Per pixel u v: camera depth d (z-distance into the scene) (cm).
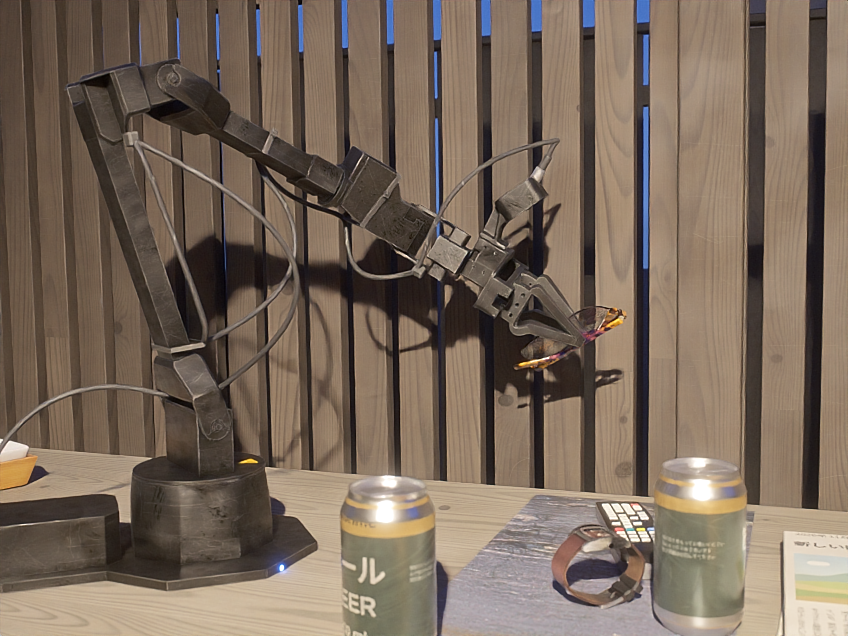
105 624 76.2
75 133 139.2
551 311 99.1
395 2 120.9
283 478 121.3
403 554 66.0
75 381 144.1
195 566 86.6
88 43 137.2
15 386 146.9
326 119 125.4
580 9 113.8
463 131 119.3
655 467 114.5
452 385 122.5
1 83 143.1
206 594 82.4
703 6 106.3
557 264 116.6
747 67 107.4
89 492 115.7
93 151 86.5
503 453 121.0
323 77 125.1
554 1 114.1
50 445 145.5
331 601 80.5
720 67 106.2
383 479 71.4
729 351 108.4
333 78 124.6
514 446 120.5
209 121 87.9
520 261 118.2
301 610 78.6
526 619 75.8
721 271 108.0
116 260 138.6
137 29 136.4
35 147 144.2
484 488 115.2
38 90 140.8
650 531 89.7
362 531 66.1
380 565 65.9
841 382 106.8
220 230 134.4
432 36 121.5
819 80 266.4
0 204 146.2
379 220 100.5
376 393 126.3
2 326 147.0
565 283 116.5
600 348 115.7
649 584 82.8
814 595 74.2
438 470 126.1
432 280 122.9
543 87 115.4
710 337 109.0
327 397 128.7
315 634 73.8
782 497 110.0
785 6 105.5
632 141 112.4
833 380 107.1
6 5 141.6
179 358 89.4
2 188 146.5
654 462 114.5
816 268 270.7
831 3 103.9
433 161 122.5
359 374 126.9
